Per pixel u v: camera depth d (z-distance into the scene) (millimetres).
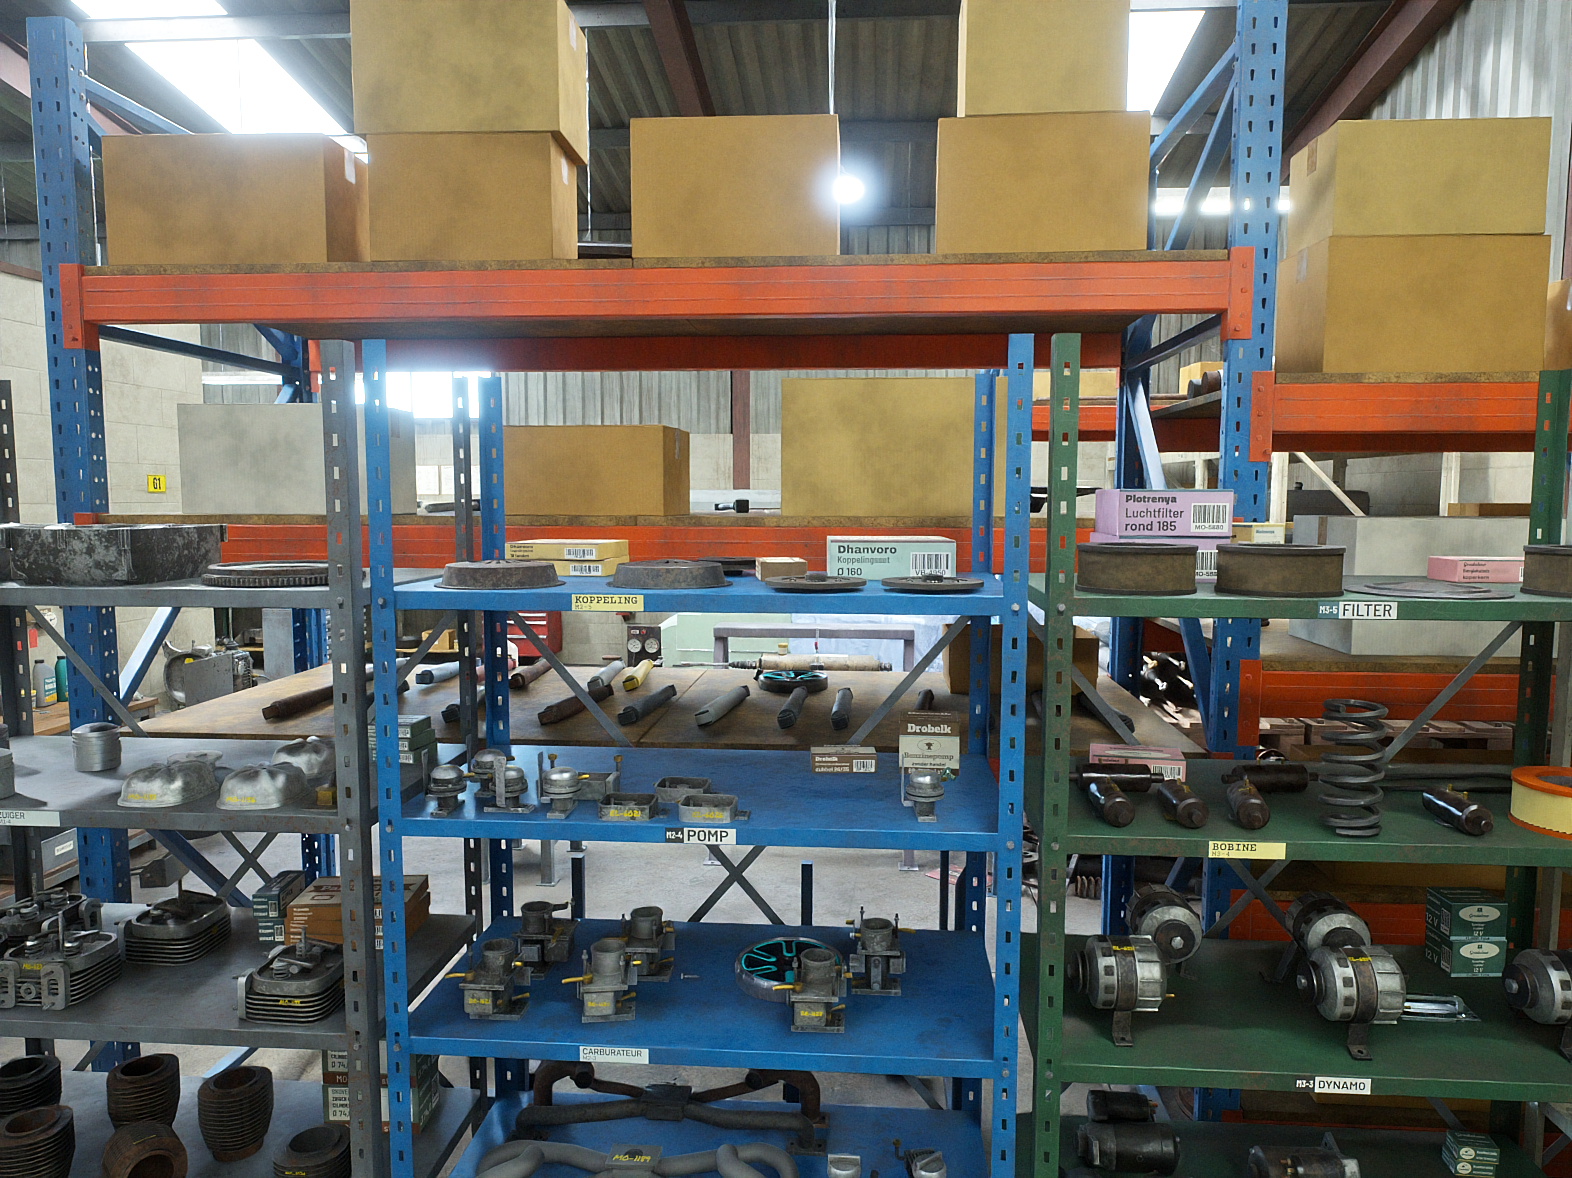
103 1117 2107
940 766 1909
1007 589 1545
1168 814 1667
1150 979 1647
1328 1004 1641
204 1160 1972
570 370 3227
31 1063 2070
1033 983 1875
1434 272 2155
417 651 2143
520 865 5031
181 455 2380
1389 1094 1577
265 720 2542
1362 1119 2293
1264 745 4558
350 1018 1685
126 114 2544
